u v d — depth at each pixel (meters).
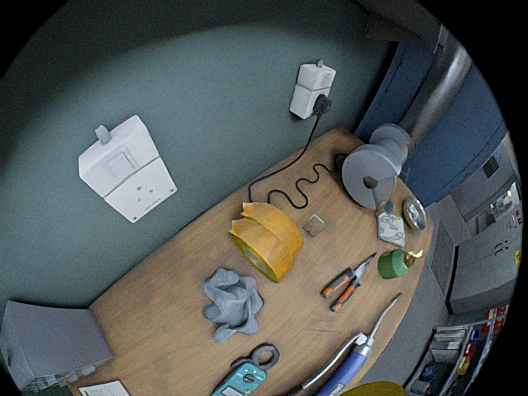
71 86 0.071
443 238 1.381
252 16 0.119
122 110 0.143
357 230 0.457
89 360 0.197
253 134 0.361
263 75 0.233
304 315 0.367
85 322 0.281
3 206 0.055
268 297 0.386
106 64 0.084
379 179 0.345
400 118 0.519
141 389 0.259
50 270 0.178
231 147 0.348
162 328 0.345
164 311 0.363
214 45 0.142
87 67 0.070
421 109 0.320
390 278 0.375
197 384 0.288
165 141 0.227
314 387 0.281
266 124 0.360
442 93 0.177
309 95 0.289
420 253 0.286
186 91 0.183
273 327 0.356
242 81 0.223
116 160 0.139
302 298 0.384
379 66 0.423
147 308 0.362
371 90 0.609
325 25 0.164
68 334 0.194
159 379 0.283
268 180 0.516
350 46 0.246
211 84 0.197
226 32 0.131
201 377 0.298
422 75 0.248
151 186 0.216
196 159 0.306
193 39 0.121
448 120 0.266
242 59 0.184
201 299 0.380
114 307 0.352
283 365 0.315
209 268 0.411
